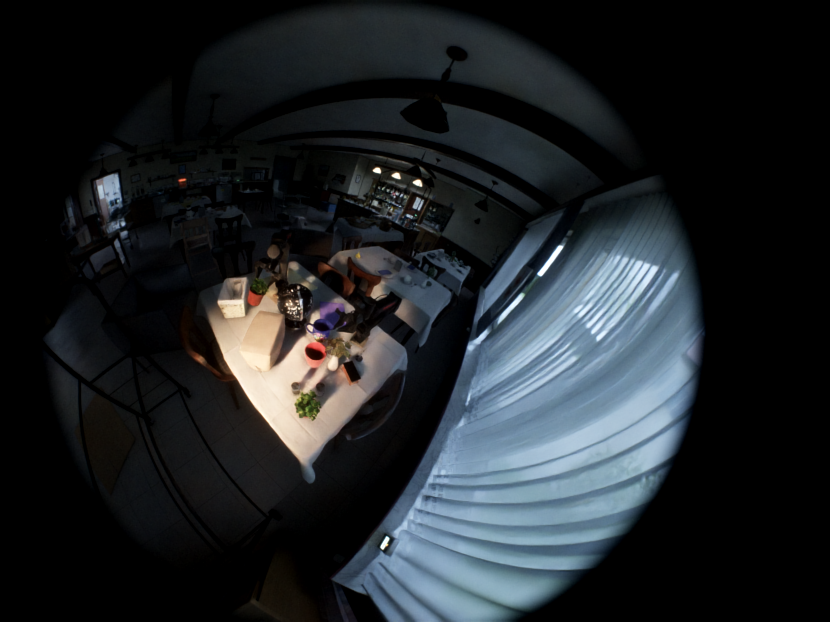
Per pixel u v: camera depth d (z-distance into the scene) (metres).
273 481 0.806
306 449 0.546
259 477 0.786
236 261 1.379
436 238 4.926
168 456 0.522
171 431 0.658
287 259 0.942
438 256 3.001
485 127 0.776
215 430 0.867
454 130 1.109
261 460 0.880
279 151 4.566
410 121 0.607
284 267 0.949
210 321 0.752
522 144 0.689
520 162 0.986
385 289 1.666
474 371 1.401
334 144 3.671
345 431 0.797
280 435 0.550
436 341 2.488
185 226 1.152
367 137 2.145
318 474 0.957
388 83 0.579
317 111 1.406
